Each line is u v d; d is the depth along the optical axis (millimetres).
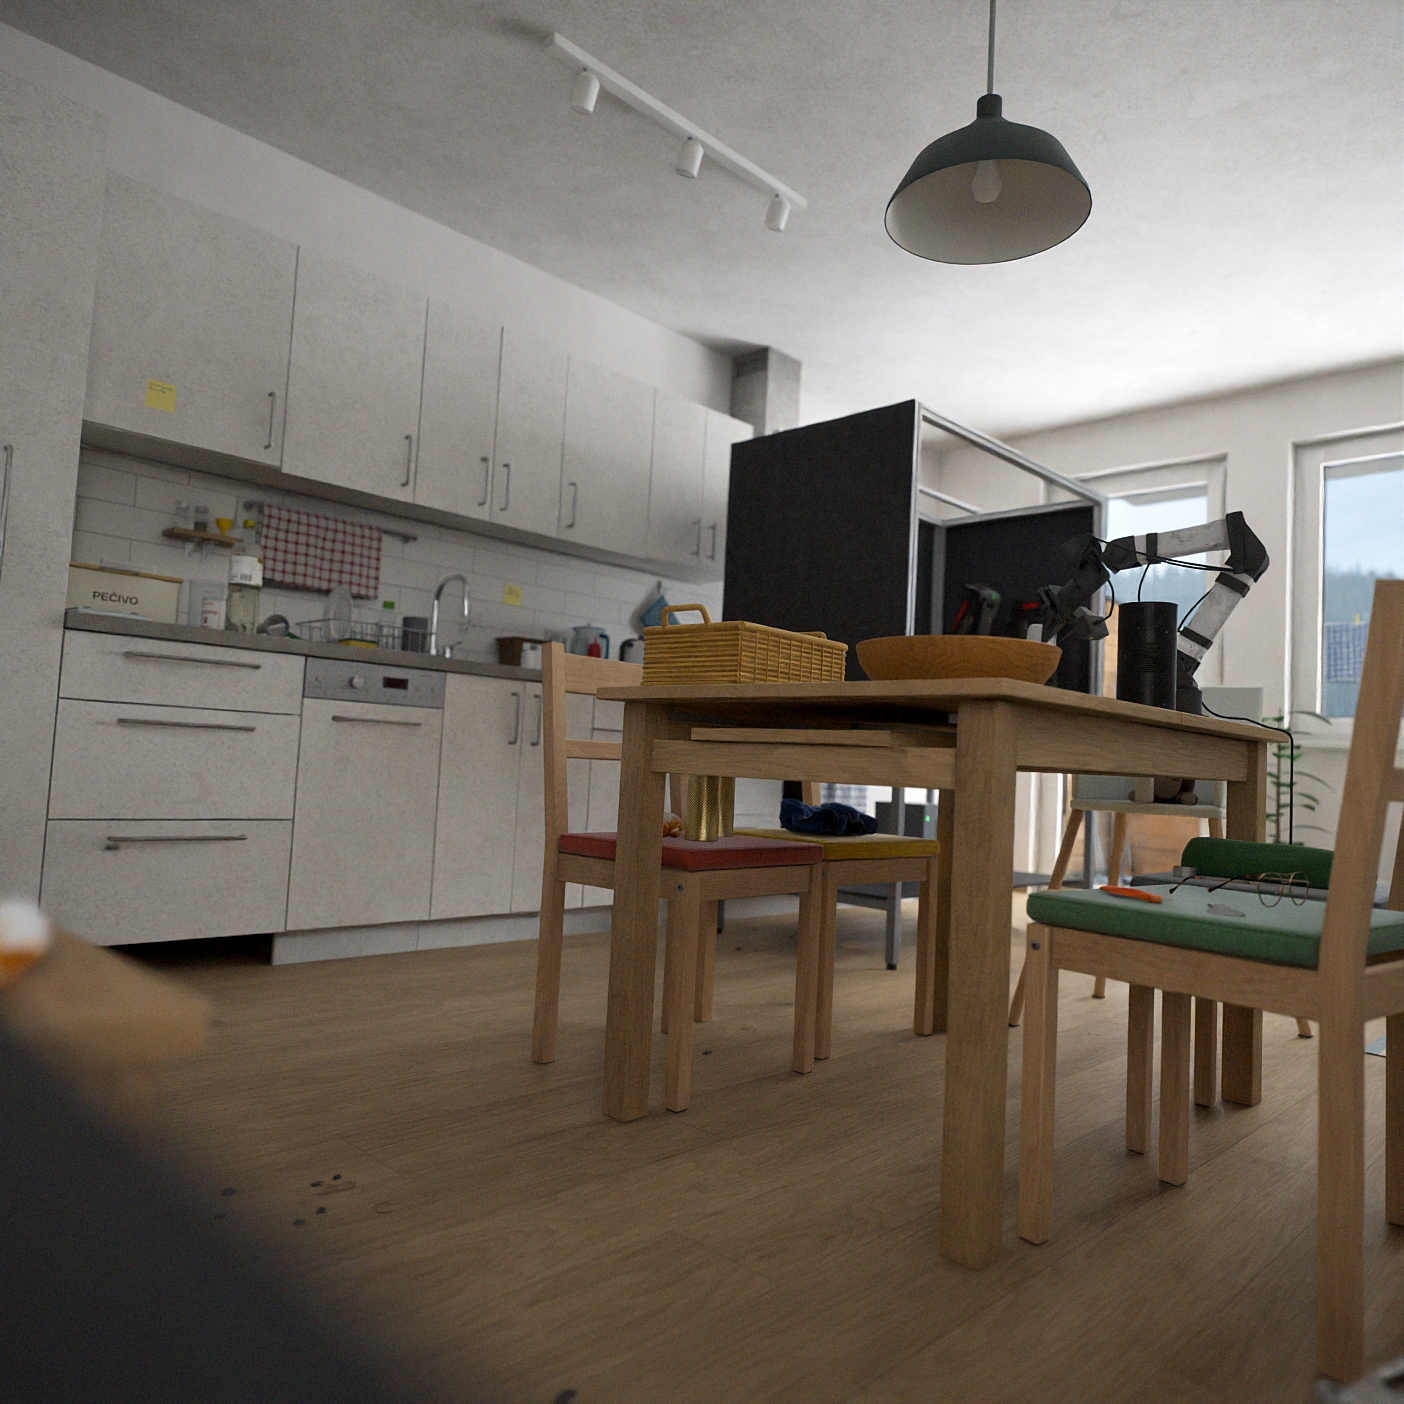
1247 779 2128
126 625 2591
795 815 2459
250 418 3101
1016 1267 1340
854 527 3551
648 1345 1117
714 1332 1149
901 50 2868
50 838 2487
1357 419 4840
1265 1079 2281
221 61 3063
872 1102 1981
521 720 3459
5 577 2427
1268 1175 1708
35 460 2472
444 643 3930
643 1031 1831
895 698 1475
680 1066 1864
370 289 3379
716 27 2816
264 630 2899
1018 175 2160
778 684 1579
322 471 3259
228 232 3060
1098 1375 1104
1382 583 1141
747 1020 2571
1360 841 1137
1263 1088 2210
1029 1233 1410
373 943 3141
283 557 3417
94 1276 89
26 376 2460
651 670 1832
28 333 2464
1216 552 5306
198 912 2726
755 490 3888
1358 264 3891
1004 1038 1371
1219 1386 1095
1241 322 4421
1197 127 3135
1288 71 2872
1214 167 3332
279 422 3163
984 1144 1332
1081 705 1475
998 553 4808
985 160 2079
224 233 3052
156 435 2915
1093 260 3963
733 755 1711
